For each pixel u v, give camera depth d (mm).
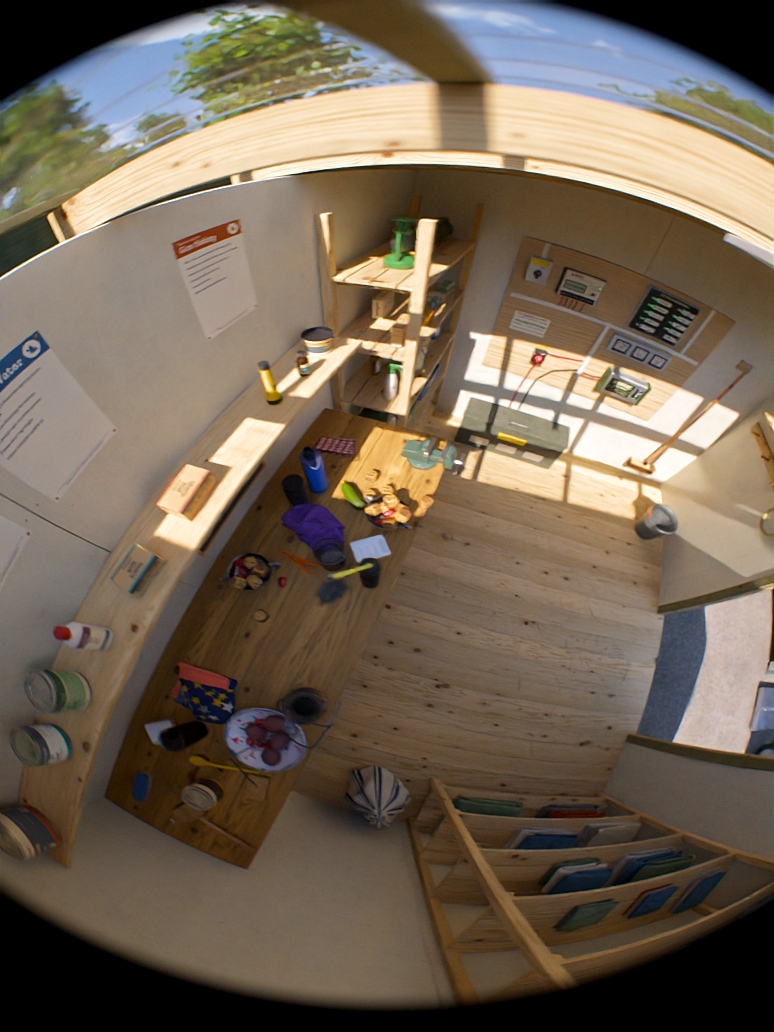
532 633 1861
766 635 1751
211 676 884
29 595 424
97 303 372
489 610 1935
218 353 742
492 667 1749
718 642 1769
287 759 753
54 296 290
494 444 2467
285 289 840
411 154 433
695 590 1646
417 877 635
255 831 605
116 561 631
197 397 750
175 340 592
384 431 1470
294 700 886
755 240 289
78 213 248
